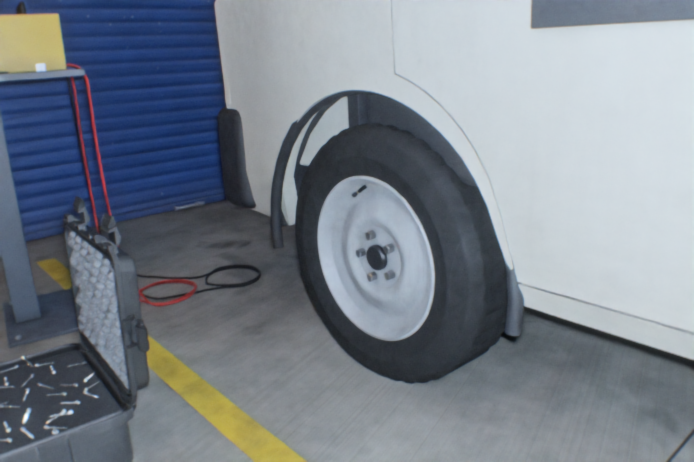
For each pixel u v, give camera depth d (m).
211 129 3.417
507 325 1.113
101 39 2.924
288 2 1.387
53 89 2.819
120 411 1.142
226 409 1.374
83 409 1.176
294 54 1.420
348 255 1.488
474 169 1.079
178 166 3.313
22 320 1.872
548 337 1.655
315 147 1.590
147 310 1.965
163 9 3.115
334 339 1.705
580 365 1.496
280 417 1.336
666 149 0.809
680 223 0.818
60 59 1.657
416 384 1.449
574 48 0.874
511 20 0.943
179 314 1.923
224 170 1.907
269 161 1.676
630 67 0.818
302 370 1.540
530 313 1.815
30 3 2.684
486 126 1.036
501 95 0.995
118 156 3.092
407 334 1.350
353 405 1.372
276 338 1.727
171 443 1.254
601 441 1.194
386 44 1.168
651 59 0.793
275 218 1.673
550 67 0.913
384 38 1.167
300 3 1.347
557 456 1.158
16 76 1.546
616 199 0.884
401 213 1.333
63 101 2.853
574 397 1.357
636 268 0.886
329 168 1.423
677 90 0.777
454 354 1.252
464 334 1.217
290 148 1.558
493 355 1.571
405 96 1.165
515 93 0.973
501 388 1.412
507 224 1.051
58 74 1.602
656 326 0.893
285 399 1.408
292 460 1.185
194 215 3.209
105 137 3.023
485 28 0.984
